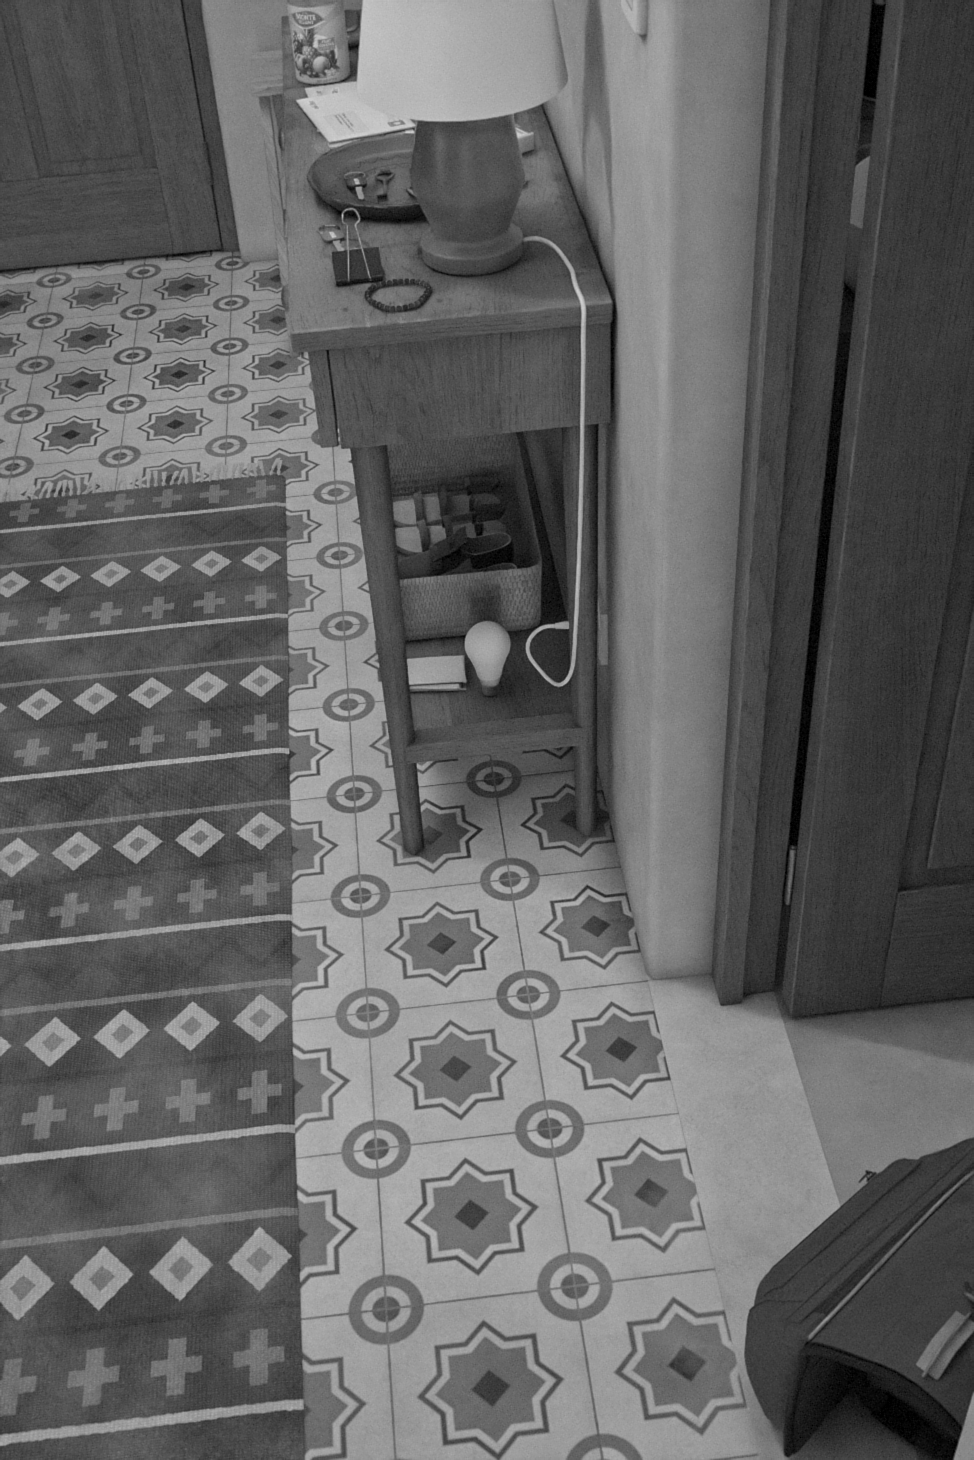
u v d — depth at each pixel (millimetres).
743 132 1336
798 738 1729
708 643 1683
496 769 2334
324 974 2059
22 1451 1606
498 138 1655
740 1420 1597
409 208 1840
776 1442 1578
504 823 2249
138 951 2099
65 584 2732
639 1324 1679
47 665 2566
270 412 3144
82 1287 1739
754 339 1439
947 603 1577
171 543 2811
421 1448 1593
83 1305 1723
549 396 1759
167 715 2458
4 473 3025
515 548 2407
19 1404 1643
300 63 2199
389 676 2010
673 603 1644
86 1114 1910
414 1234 1772
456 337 1703
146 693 2501
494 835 2233
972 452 1466
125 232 3652
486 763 2345
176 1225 1790
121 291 3583
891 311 1358
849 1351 1370
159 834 2262
